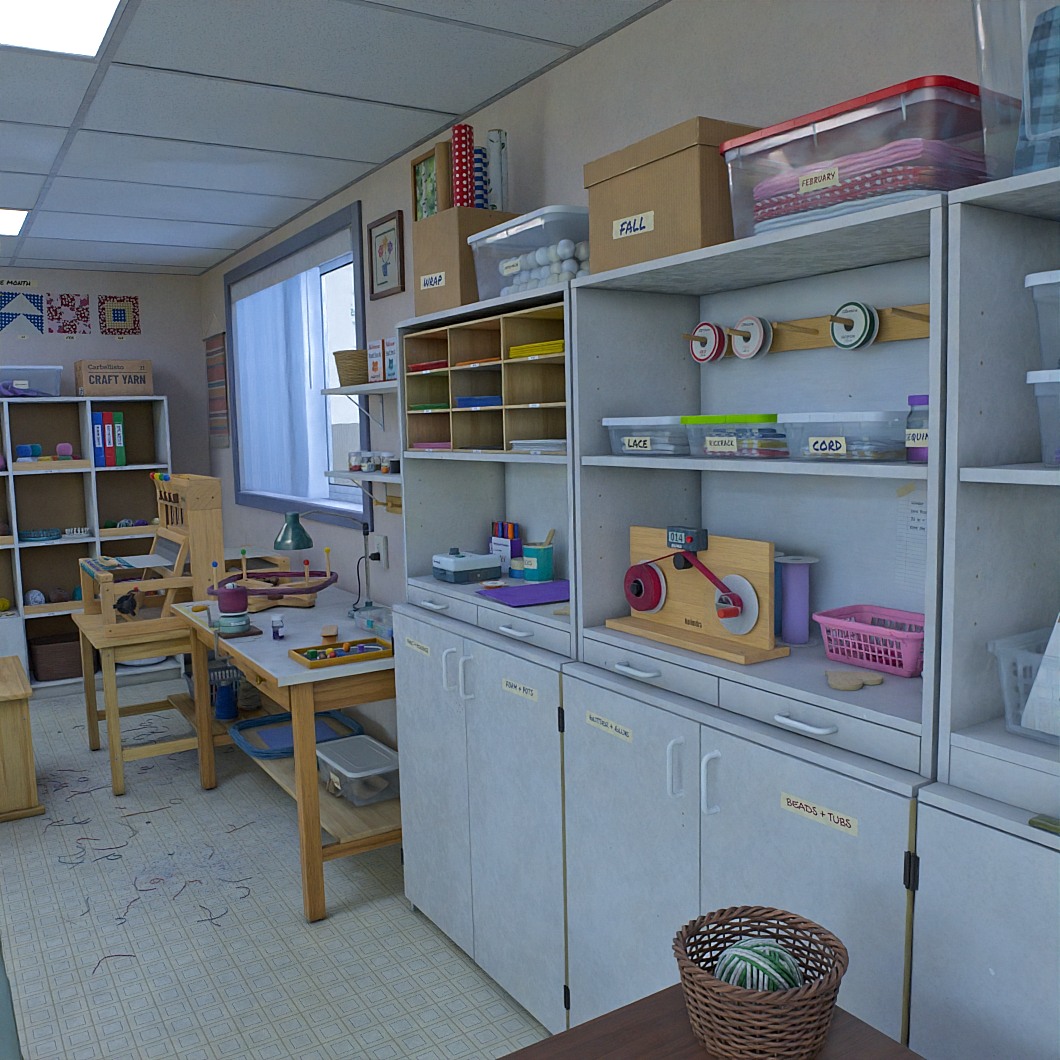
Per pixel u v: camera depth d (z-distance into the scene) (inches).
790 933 45.15
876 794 52.42
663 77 84.52
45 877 119.66
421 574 107.30
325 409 180.62
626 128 89.40
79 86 99.13
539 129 101.51
